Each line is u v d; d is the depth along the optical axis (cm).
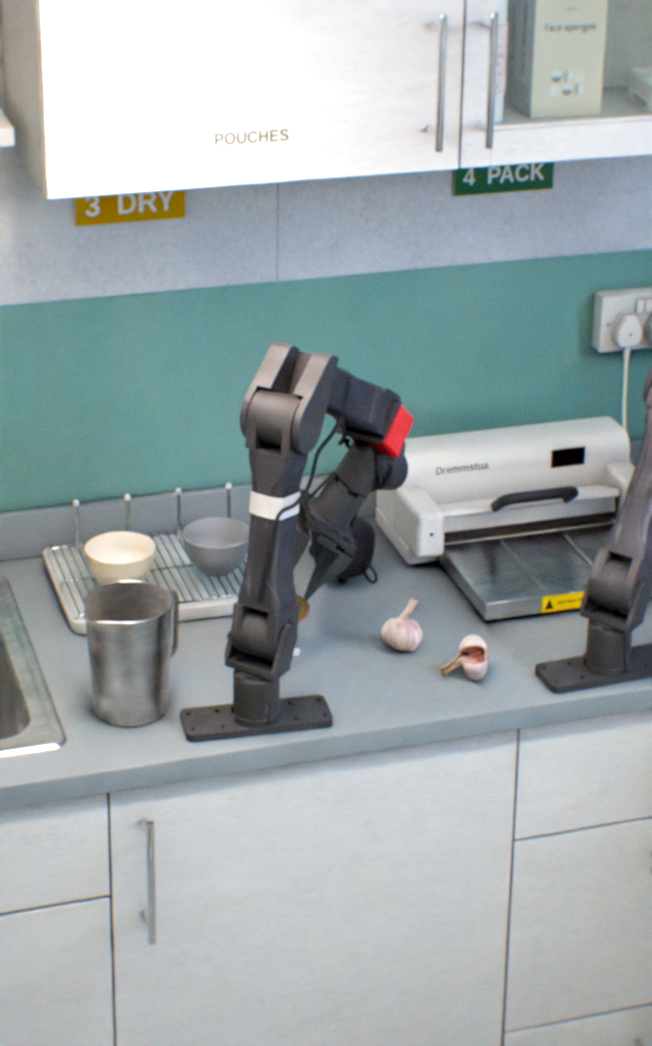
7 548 322.8
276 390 271.7
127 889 279.1
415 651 299.4
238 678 276.3
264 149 280.5
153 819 276.5
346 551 293.7
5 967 277.6
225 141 278.5
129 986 284.6
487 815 292.7
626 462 334.5
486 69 286.1
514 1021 307.1
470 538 324.7
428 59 283.1
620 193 335.2
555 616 309.7
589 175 332.4
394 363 333.2
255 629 275.2
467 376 337.9
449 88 285.5
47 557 321.2
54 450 320.9
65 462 322.1
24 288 310.9
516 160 292.2
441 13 281.4
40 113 272.1
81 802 272.3
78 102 270.7
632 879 304.5
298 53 277.3
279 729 278.2
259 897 285.9
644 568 289.4
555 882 300.4
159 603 282.6
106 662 275.7
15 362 314.1
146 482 327.4
